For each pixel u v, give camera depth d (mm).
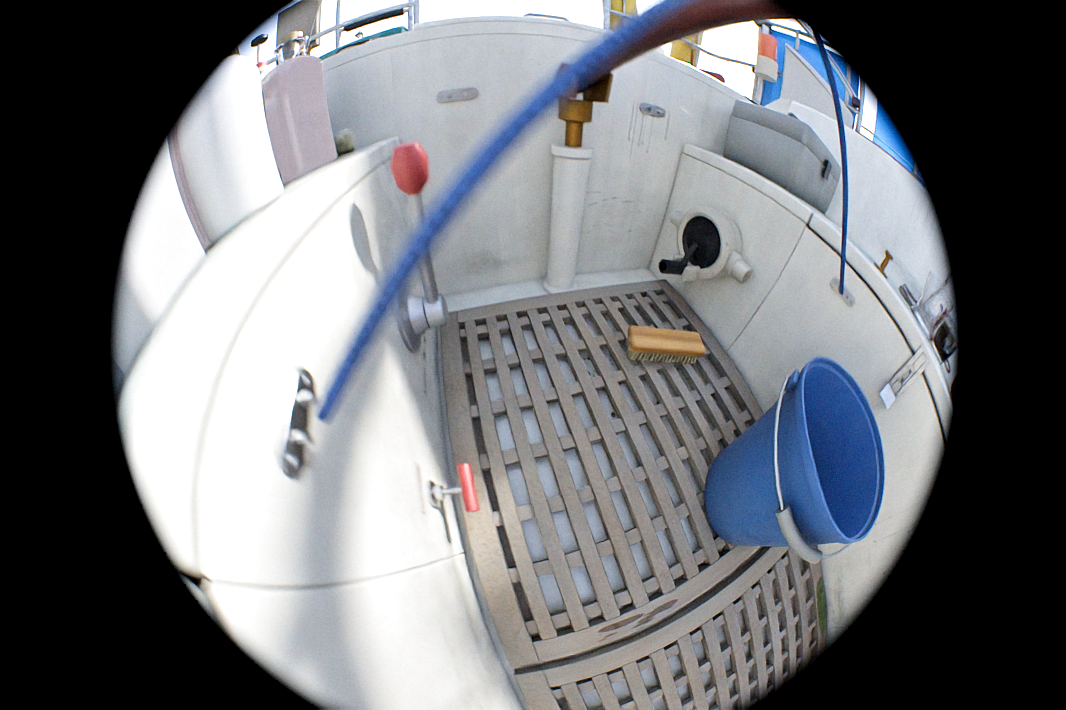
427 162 190
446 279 595
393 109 272
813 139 171
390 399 220
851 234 282
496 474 341
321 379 117
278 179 95
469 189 60
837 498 138
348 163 155
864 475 107
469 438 374
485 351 523
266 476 55
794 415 165
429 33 173
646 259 709
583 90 285
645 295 616
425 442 294
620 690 114
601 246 638
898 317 91
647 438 408
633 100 343
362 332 73
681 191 505
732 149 361
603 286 611
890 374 111
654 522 295
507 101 321
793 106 257
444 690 54
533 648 173
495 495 340
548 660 172
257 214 86
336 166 140
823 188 265
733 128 324
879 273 117
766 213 308
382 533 125
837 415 192
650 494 346
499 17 199
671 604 200
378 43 154
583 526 294
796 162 226
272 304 80
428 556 175
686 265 485
